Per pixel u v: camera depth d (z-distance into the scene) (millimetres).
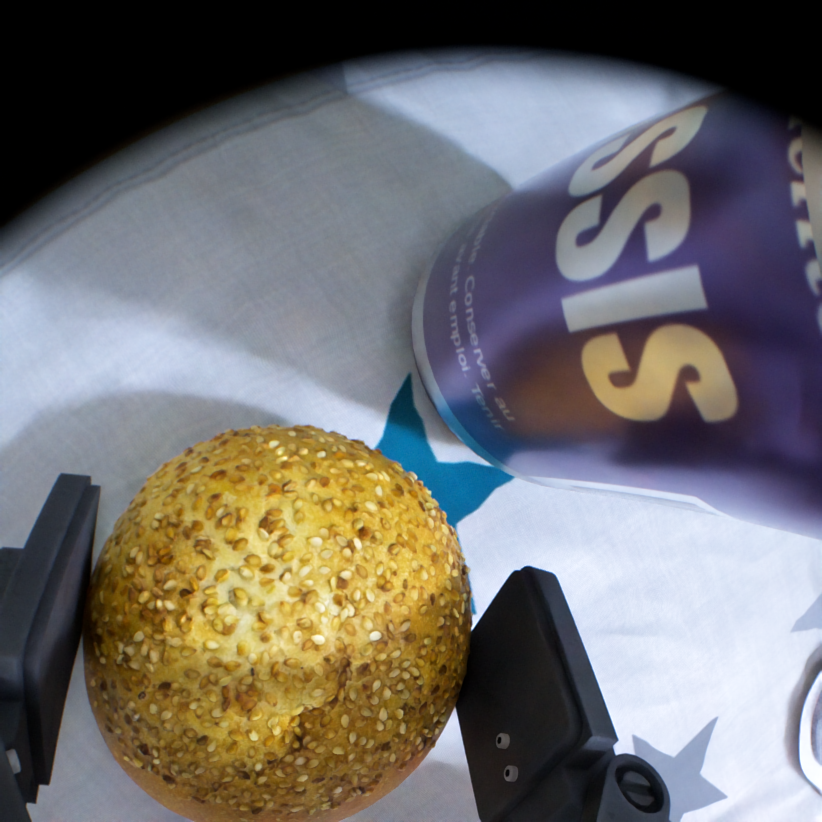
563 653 105
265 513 86
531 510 138
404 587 99
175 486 85
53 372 82
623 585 156
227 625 88
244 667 91
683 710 183
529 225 60
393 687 104
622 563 153
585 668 105
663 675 174
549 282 61
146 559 85
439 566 105
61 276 73
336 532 90
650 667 171
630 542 152
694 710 185
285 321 98
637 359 57
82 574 85
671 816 200
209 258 85
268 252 89
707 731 191
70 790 120
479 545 136
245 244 86
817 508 57
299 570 89
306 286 96
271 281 92
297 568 89
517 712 112
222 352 96
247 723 96
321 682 98
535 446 92
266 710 96
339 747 104
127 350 87
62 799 119
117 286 80
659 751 185
